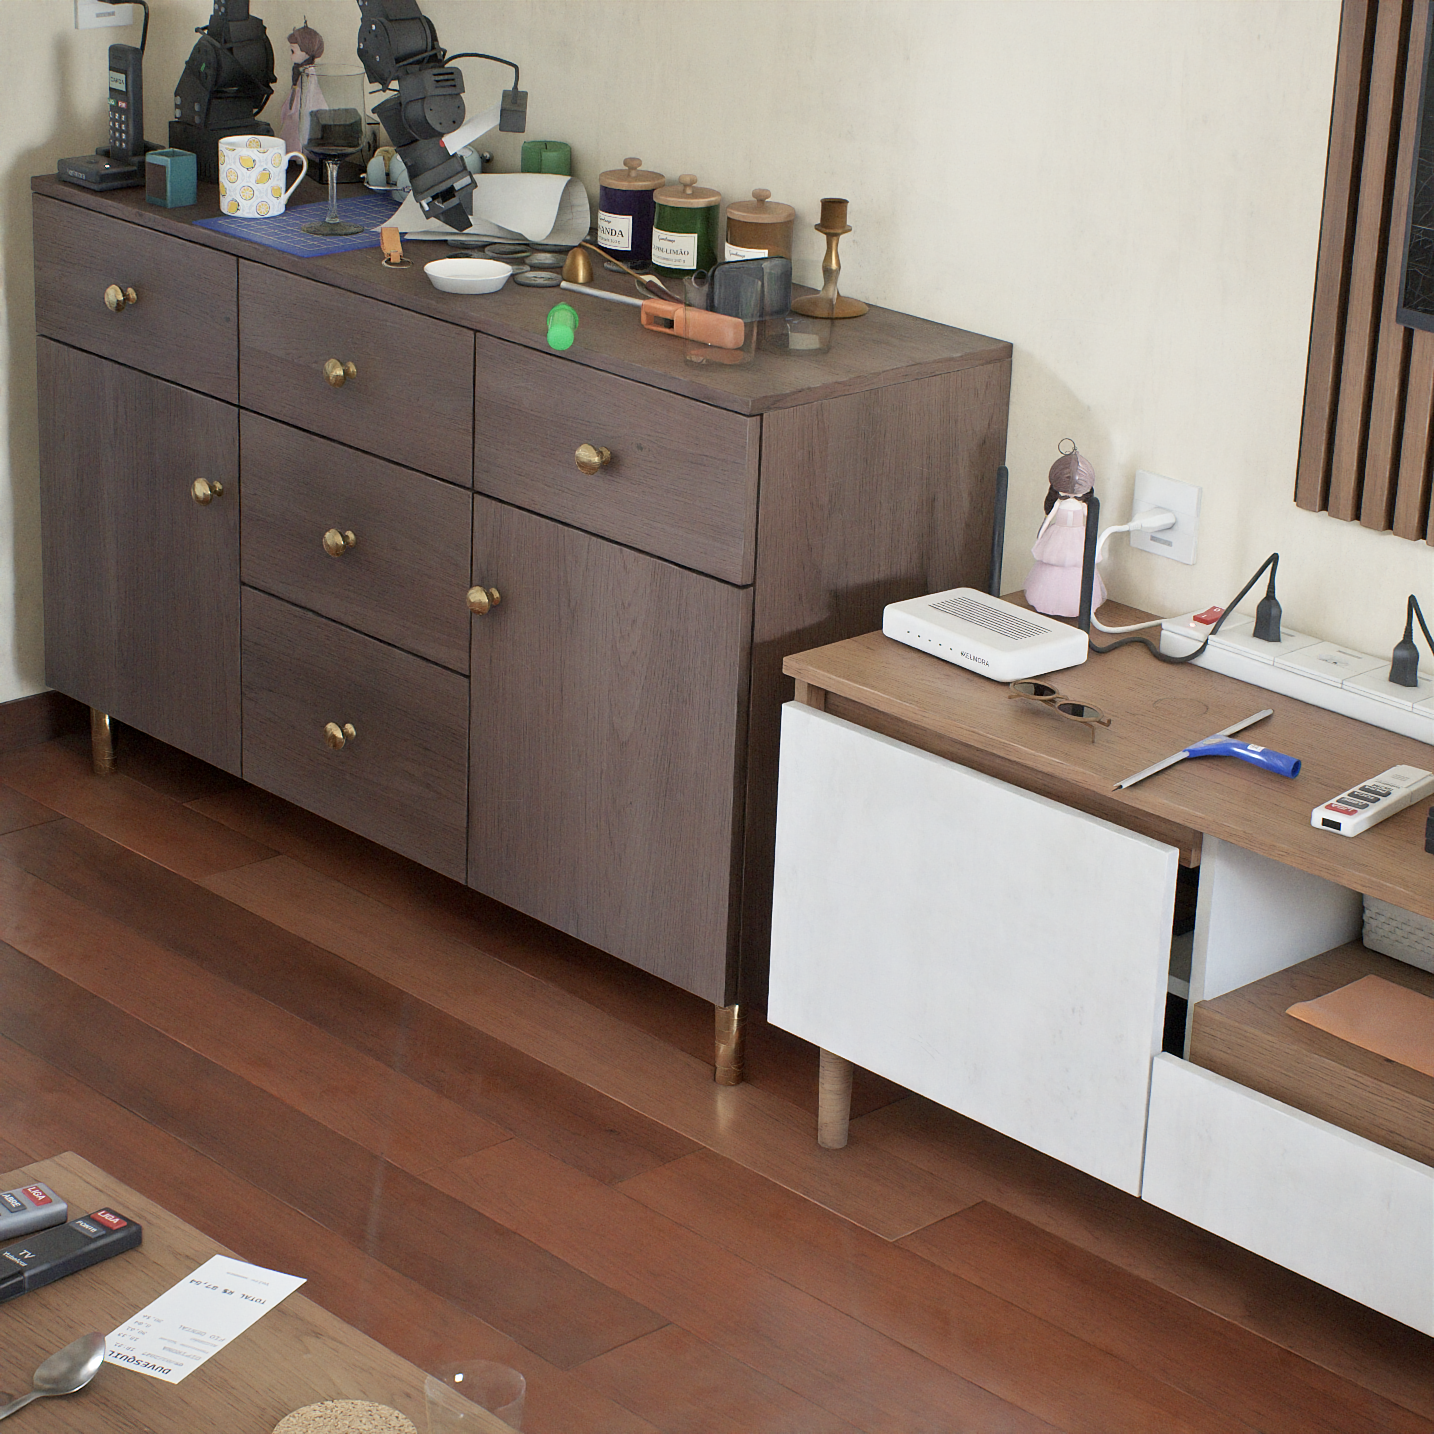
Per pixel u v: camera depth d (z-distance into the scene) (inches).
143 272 172.67
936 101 154.32
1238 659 143.55
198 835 181.36
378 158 175.04
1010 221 152.69
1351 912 140.50
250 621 172.33
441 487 159.38
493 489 156.74
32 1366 100.49
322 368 163.90
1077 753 135.34
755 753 149.69
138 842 180.20
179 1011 161.81
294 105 181.53
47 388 180.99
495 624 158.64
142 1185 146.18
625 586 151.68
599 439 150.90
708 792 150.60
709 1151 150.87
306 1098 154.11
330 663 168.30
